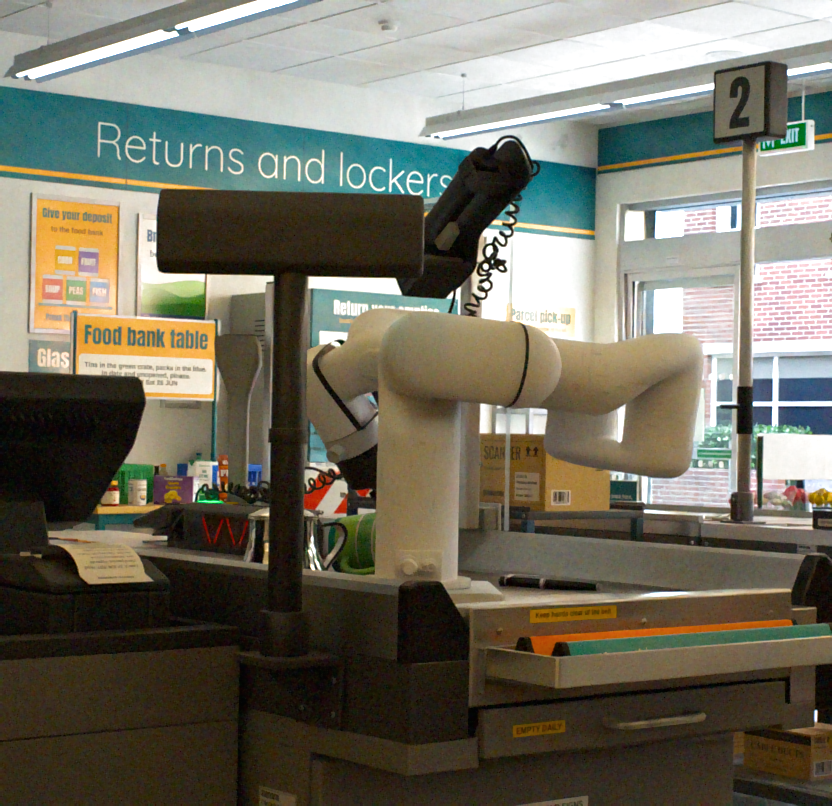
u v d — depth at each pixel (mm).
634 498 8256
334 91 11342
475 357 2089
